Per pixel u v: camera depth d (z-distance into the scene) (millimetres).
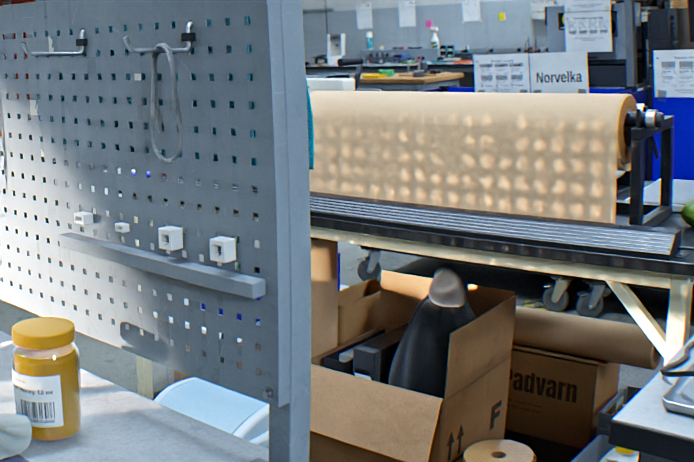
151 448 869
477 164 1899
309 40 10469
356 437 2073
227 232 817
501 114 1848
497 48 8340
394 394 2023
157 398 2104
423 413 1940
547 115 1751
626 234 1514
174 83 806
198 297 856
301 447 792
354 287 2818
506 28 8270
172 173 878
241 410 1958
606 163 1629
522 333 2259
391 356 2205
